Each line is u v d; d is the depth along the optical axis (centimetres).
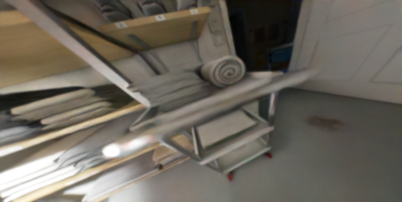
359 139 53.9
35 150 52.8
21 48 22.3
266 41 235.3
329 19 73.1
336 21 70.2
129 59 53.3
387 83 66.3
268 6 192.5
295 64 113.8
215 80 25.9
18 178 34.8
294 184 44.4
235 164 49.5
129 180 55.4
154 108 25.2
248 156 53.5
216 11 55.3
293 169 49.6
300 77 11.0
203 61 68.6
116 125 51.5
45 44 23.3
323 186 41.4
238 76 28.8
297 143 61.3
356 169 43.4
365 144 51.0
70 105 28.6
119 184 54.3
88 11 39.9
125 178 55.4
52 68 37.8
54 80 47.5
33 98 31.8
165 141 20.0
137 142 7.7
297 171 48.4
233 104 9.3
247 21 194.1
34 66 32.2
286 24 229.0
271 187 45.6
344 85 85.5
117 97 36.8
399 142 47.9
